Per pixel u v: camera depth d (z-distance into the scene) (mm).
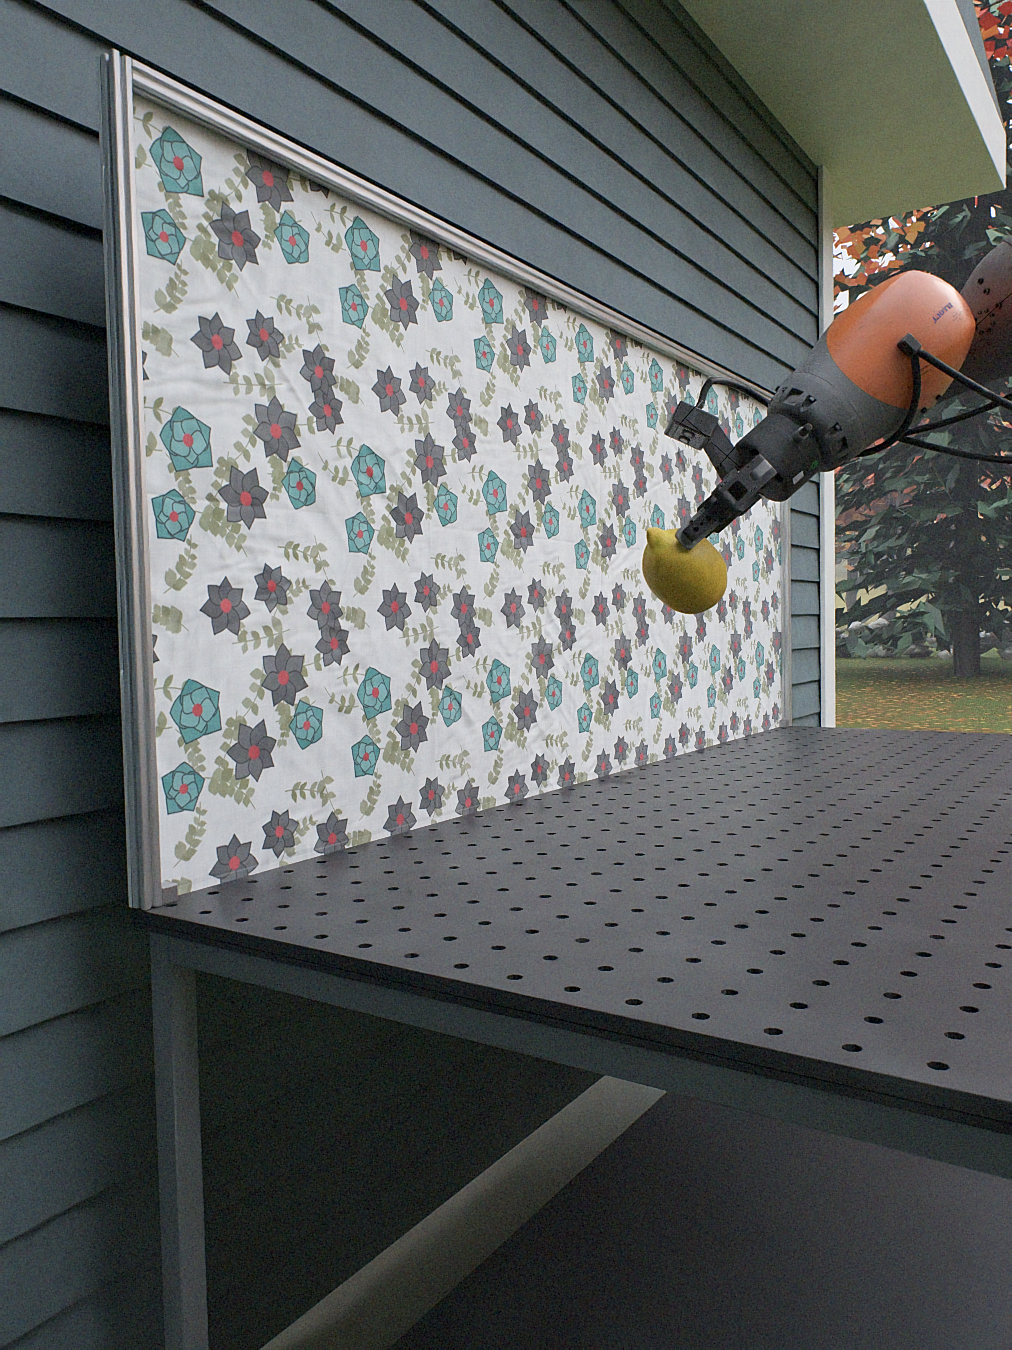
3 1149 1002
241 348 1082
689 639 2066
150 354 988
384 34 1444
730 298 2554
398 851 1202
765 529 2431
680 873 1071
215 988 1216
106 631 1091
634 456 1853
